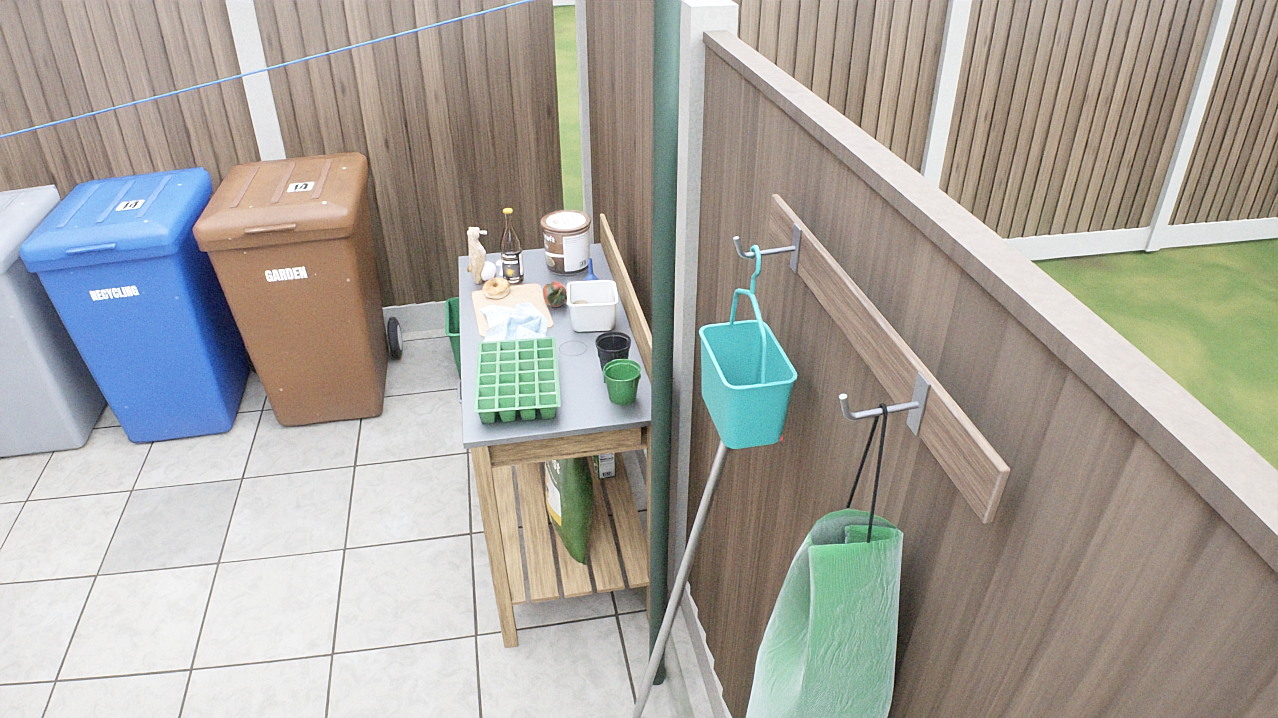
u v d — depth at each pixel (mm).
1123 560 624
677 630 2551
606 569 2487
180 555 2794
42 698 2265
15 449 3174
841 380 1182
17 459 3211
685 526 2434
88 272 2769
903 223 945
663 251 1581
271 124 3344
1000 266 767
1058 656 715
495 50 3400
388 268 3861
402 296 3950
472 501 3048
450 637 2528
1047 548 730
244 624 2548
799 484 1413
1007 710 822
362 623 2566
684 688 2369
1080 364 647
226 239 2789
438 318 4042
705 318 1925
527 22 3368
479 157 3642
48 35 2989
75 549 2796
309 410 3353
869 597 959
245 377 3640
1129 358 633
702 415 2073
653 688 2373
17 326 2842
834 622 962
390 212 3706
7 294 2760
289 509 3001
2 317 2804
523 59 3446
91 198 2965
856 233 1070
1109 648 651
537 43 3417
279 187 2983
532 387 2136
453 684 2381
